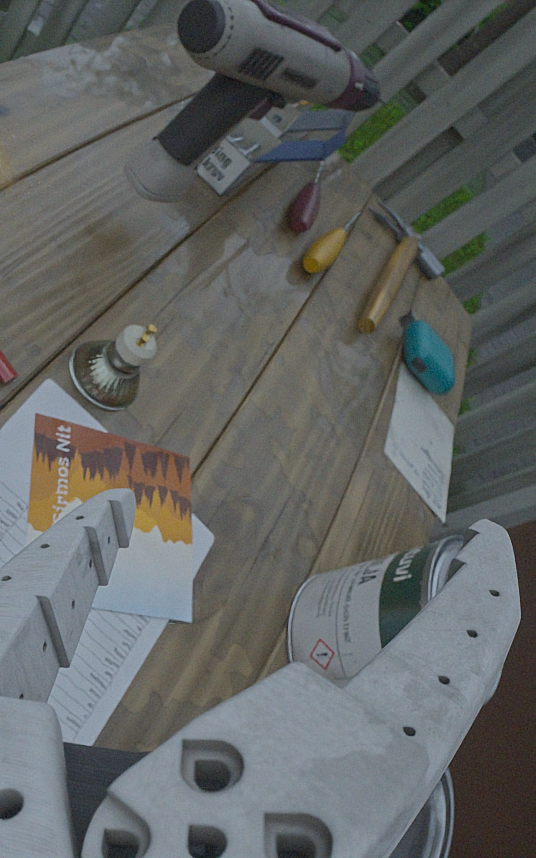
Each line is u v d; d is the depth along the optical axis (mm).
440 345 514
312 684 52
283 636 383
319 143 440
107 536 112
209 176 479
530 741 368
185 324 419
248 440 412
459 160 834
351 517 439
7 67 436
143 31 548
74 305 384
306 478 427
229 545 382
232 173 462
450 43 668
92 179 427
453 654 61
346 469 450
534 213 803
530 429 1115
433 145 890
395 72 788
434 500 496
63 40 1167
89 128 447
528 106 650
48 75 452
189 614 356
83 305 387
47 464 344
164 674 342
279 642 381
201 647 356
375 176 989
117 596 340
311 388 458
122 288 404
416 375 526
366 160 976
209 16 237
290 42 247
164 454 378
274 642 380
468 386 1171
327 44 259
